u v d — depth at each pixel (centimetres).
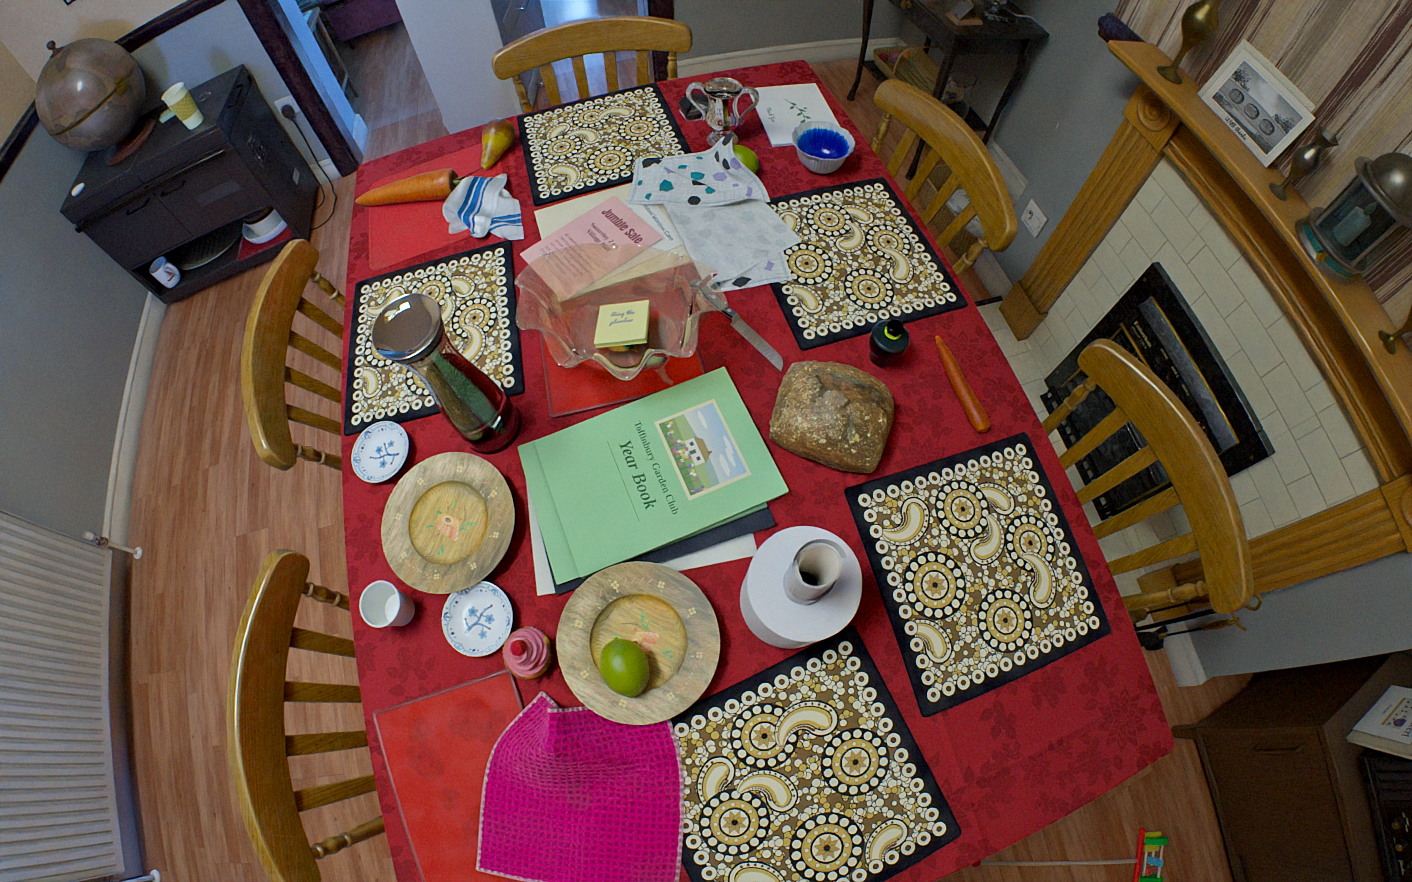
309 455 86.4
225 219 173.9
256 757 57.6
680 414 82.0
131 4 121.9
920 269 93.8
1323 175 65.0
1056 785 59.9
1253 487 96.4
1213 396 101.2
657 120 112.4
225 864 112.1
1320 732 71.2
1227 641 108.5
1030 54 157.9
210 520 156.9
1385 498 62.4
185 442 169.5
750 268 94.5
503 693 67.9
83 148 126.5
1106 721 62.6
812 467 80.1
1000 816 59.0
